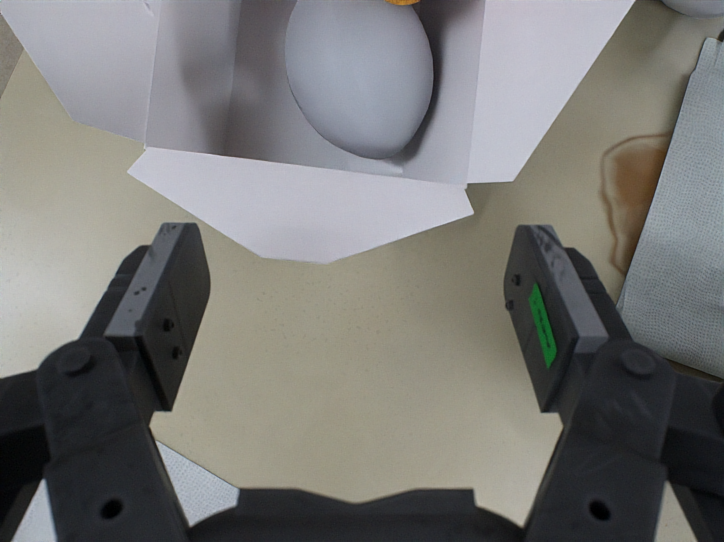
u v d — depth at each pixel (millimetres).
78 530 56
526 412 265
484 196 262
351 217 166
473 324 262
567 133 266
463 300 262
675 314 265
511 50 184
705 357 264
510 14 186
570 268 102
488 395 263
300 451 255
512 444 264
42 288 244
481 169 190
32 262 243
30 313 243
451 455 261
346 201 174
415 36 204
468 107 200
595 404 76
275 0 253
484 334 263
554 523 57
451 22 223
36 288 244
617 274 269
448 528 63
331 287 256
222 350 251
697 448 80
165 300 98
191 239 113
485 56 193
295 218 161
